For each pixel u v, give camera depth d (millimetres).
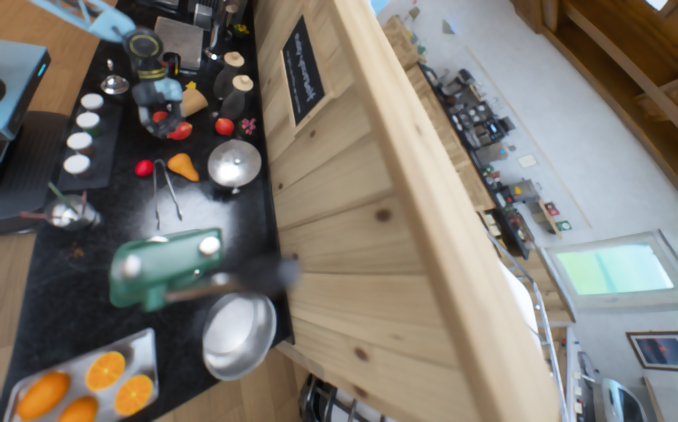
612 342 1936
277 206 746
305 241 582
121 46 763
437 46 3987
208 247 297
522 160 2829
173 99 553
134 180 602
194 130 795
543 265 2517
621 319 1924
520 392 230
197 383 461
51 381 313
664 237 1823
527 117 2844
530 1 2098
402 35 4135
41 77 609
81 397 332
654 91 1448
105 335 410
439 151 452
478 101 3198
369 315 385
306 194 598
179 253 288
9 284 679
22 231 764
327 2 556
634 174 2028
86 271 445
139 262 198
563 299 2306
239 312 596
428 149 422
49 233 432
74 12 1356
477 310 264
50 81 1101
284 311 626
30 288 369
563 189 2474
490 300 293
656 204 1873
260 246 735
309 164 599
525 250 2318
